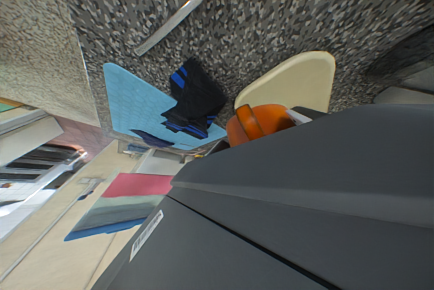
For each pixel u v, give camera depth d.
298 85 0.132
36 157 2.727
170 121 0.243
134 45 0.118
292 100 0.156
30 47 0.649
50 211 1.008
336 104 0.191
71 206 1.105
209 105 0.184
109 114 0.251
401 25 0.096
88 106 1.178
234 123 0.095
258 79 0.138
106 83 0.165
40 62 0.734
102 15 0.097
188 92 0.170
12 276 0.784
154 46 0.118
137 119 0.262
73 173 6.325
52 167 2.489
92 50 0.124
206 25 0.101
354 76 0.141
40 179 2.323
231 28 0.102
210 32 0.105
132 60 0.133
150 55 0.127
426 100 0.126
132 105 0.212
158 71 0.146
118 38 0.113
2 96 1.079
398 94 0.146
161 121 0.267
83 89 0.949
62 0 0.469
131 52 0.125
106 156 1.502
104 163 1.452
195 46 0.117
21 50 0.668
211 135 0.337
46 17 0.522
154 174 0.591
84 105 1.165
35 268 0.851
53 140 2.415
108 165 1.473
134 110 0.228
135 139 0.408
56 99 1.090
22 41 0.621
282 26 0.099
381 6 0.086
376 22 0.094
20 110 1.147
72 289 0.919
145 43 0.114
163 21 0.099
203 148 0.463
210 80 0.145
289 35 0.105
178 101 0.191
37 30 0.571
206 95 0.165
